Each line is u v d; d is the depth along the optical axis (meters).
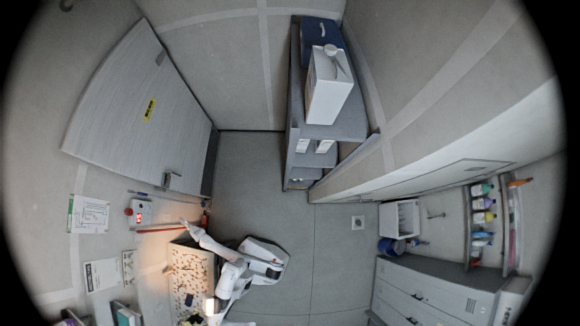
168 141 1.241
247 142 2.501
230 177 2.325
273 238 2.059
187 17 0.807
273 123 2.305
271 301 1.749
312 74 0.477
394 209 1.770
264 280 1.509
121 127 0.716
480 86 0.149
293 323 1.617
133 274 0.717
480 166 0.419
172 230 1.351
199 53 1.147
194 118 1.676
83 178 0.486
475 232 0.715
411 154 0.389
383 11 0.410
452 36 0.180
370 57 0.587
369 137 0.593
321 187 1.502
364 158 0.698
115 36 0.535
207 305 0.643
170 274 1.138
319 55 0.447
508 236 0.364
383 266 1.673
